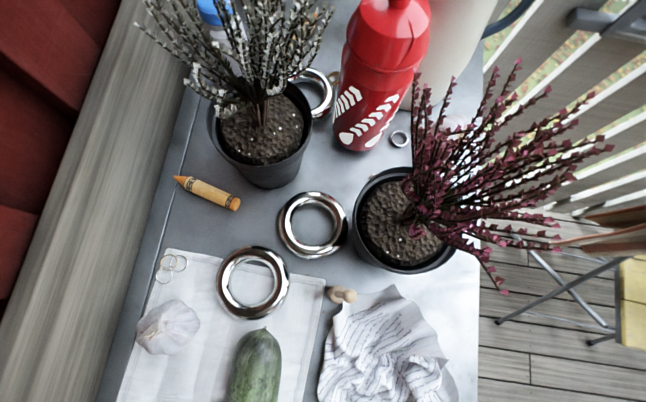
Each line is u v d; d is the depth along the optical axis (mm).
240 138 275
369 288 334
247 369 262
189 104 375
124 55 264
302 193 337
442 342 325
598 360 1168
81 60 246
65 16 226
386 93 248
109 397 297
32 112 232
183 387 301
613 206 1097
